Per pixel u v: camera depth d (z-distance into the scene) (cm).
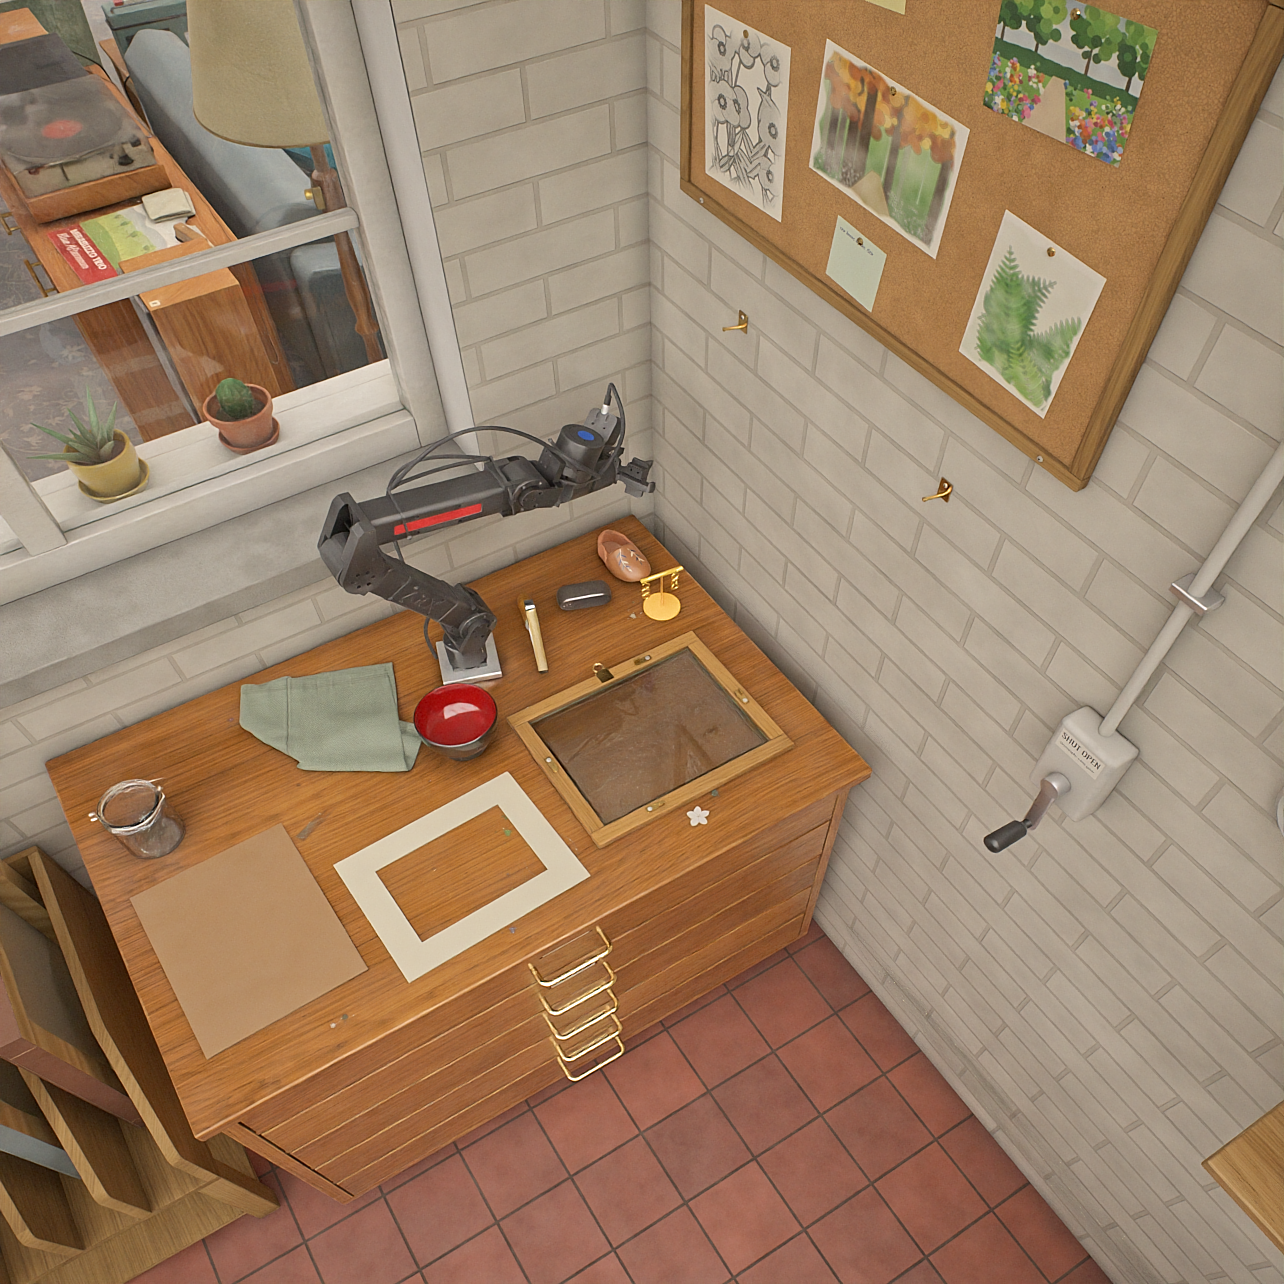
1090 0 82.5
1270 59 73.3
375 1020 145.6
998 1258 201.7
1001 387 110.4
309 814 164.5
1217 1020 133.0
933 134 101.7
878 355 126.4
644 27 134.0
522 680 179.3
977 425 117.8
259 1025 145.0
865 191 113.2
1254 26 73.5
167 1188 178.1
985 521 124.5
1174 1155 157.7
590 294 160.2
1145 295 90.2
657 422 186.1
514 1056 187.9
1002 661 134.8
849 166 113.4
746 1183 209.9
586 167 144.1
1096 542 111.0
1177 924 130.4
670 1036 227.0
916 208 108.2
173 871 159.0
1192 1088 145.0
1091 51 84.2
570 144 140.4
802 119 116.3
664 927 178.7
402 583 154.9
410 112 127.7
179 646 168.8
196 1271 201.6
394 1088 168.0
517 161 138.3
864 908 213.5
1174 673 110.6
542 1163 212.4
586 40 131.3
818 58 109.9
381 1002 147.0
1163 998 140.6
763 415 155.0
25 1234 158.8
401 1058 160.2
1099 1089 167.3
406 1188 209.9
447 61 124.5
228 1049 143.4
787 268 130.6
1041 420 107.9
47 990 176.6
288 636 179.7
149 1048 181.7
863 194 113.7
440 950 151.1
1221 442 92.7
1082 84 86.2
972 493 124.0
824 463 147.5
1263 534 93.6
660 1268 201.3
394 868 159.0
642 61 137.2
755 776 167.8
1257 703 103.2
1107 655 117.9
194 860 160.0
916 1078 221.4
